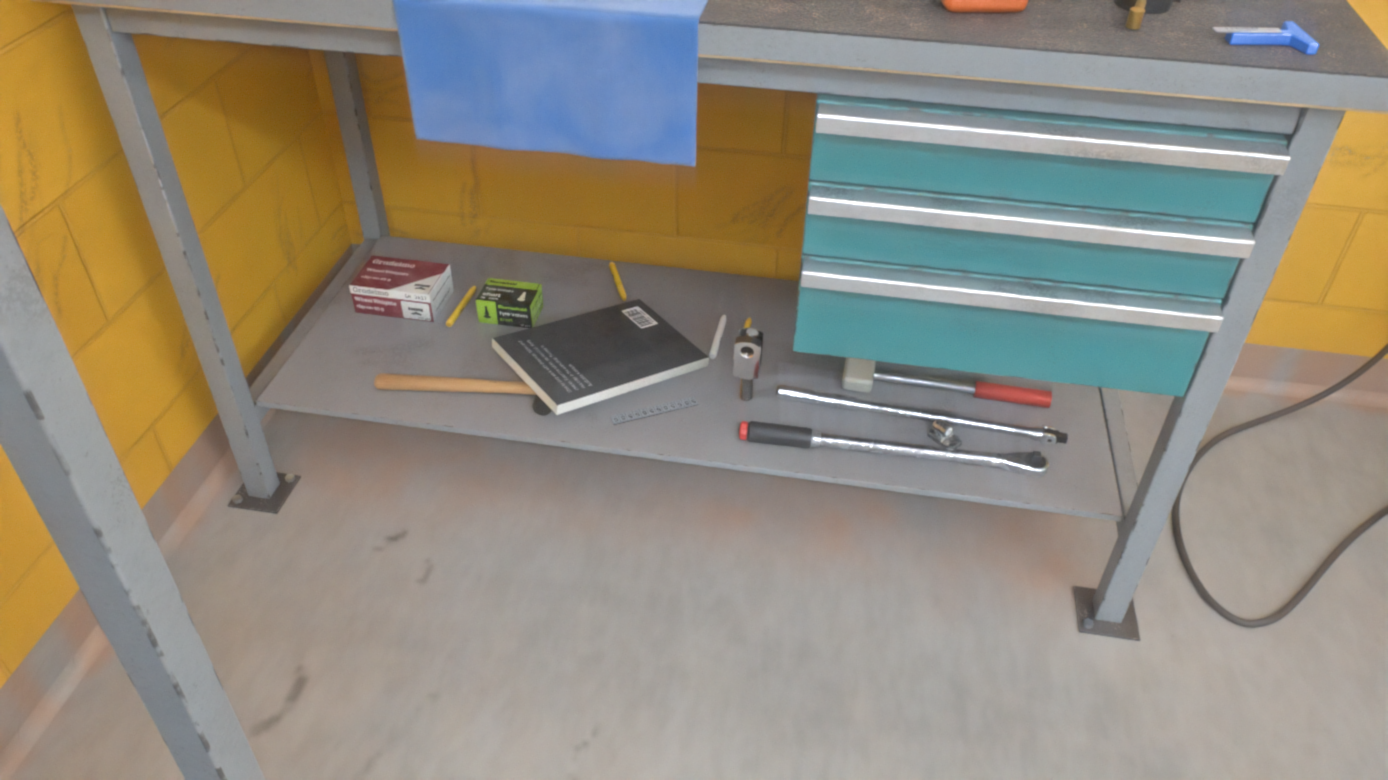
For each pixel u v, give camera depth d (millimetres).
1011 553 1740
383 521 1778
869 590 1678
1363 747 1475
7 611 1402
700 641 1599
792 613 1641
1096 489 1586
